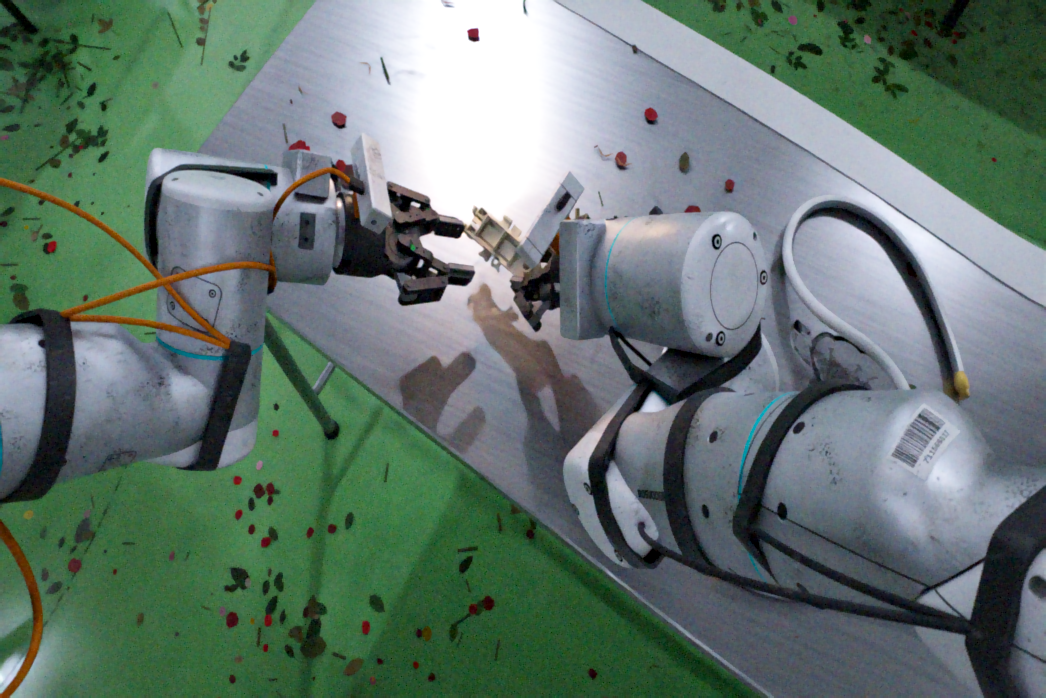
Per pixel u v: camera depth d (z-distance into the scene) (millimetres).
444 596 1591
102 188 1980
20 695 1487
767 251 946
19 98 2090
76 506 1636
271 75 1040
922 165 2080
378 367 871
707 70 1059
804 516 338
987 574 233
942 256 953
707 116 1029
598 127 1017
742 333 539
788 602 778
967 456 282
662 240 545
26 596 1558
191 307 539
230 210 531
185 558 1601
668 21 1095
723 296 521
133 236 1921
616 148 1004
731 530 396
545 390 865
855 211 964
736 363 545
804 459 345
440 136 1004
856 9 2315
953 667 262
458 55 1060
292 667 1525
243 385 585
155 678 1500
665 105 1035
